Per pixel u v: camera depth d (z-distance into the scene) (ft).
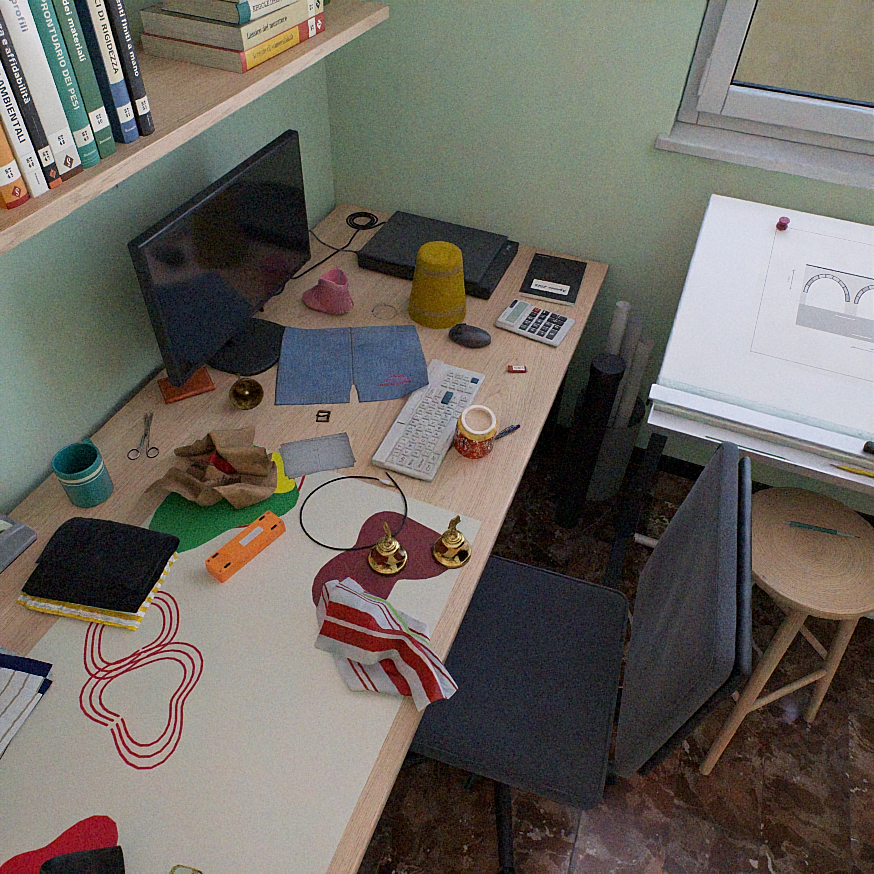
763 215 5.466
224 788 3.204
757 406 4.587
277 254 5.260
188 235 4.237
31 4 2.628
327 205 7.154
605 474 7.334
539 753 4.231
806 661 6.394
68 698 3.469
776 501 4.975
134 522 4.240
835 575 4.549
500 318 5.727
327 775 3.260
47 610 3.777
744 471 3.690
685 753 5.774
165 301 4.214
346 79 6.358
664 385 4.714
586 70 5.561
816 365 4.721
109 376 4.895
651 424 4.546
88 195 3.025
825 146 5.563
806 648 6.486
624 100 5.602
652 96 5.507
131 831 3.067
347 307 5.735
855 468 4.383
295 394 5.083
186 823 3.097
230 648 3.687
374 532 4.250
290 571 4.033
